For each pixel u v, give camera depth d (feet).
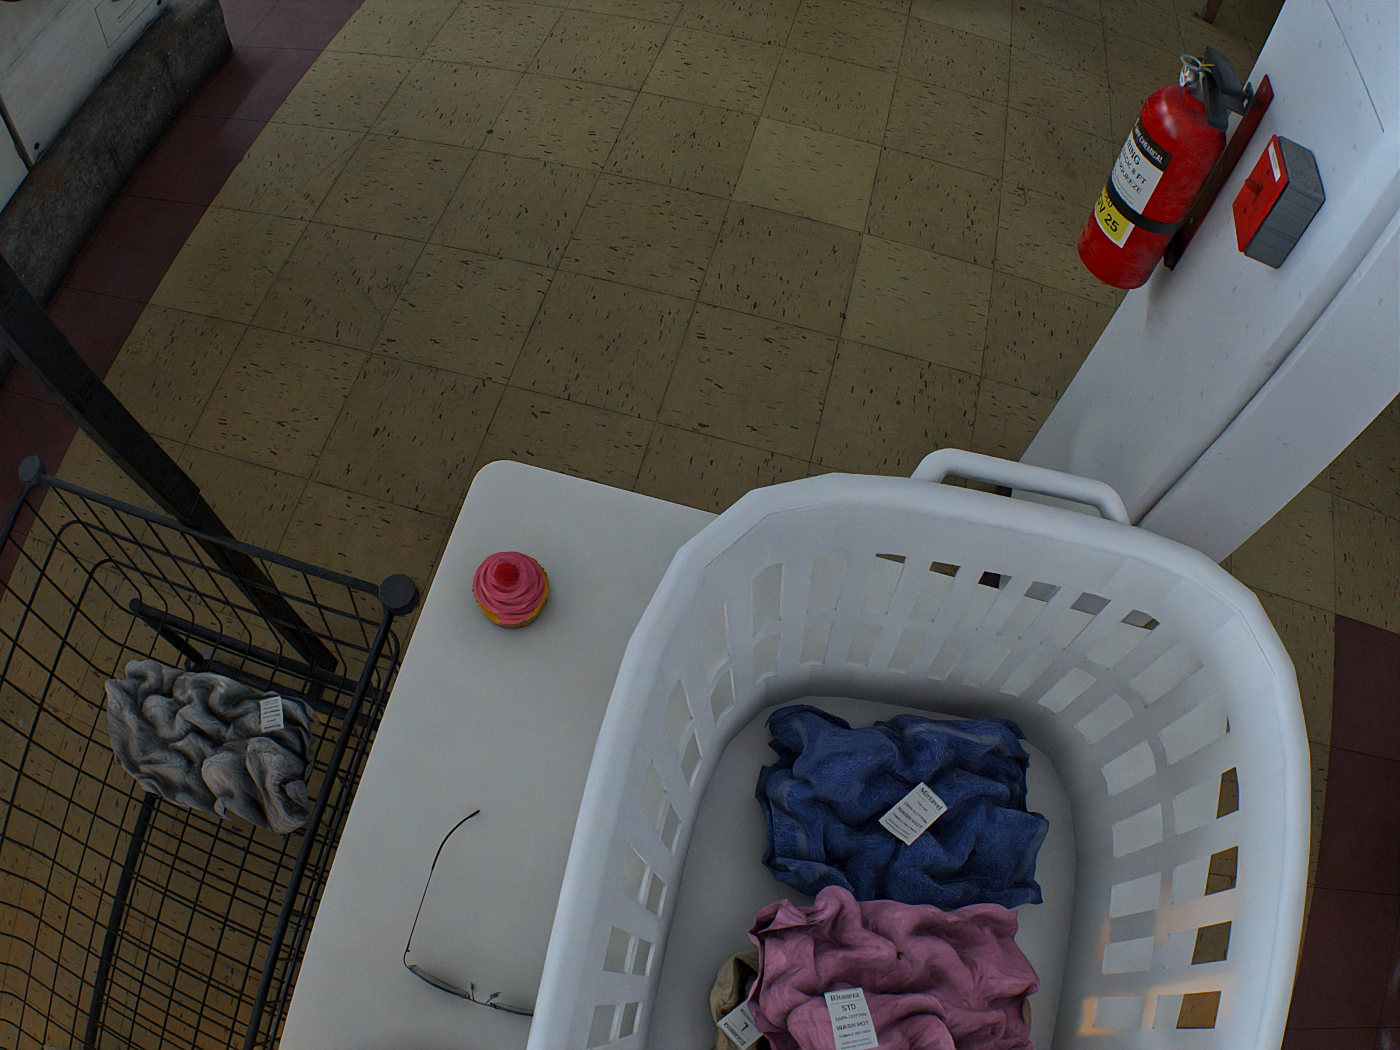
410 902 2.494
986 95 7.968
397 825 2.580
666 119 7.583
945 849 2.474
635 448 6.312
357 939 2.439
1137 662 2.284
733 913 2.515
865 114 7.734
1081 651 2.363
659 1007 2.400
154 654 5.578
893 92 7.884
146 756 3.828
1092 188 7.563
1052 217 7.373
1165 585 2.080
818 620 2.441
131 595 5.727
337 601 5.796
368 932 2.449
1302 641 5.947
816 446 6.378
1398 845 5.304
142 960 4.772
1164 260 3.760
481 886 2.526
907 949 2.170
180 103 7.550
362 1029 2.332
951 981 2.167
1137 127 3.270
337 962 2.406
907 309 6.880
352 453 6.214
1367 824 5.383
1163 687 2.835
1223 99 2.853
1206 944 5.085
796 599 2.329
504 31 8.038
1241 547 6.226
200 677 3.890
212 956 4.844
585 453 6.282
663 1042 2.360
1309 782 1.807
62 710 5.370
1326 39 2.334
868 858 2.444
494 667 2.783
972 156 7.603
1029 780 2.691
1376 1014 4.770
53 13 5.672
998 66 8.174
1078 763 2.606
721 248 7.026
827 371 6.622
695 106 7.665
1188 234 3.623
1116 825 2.652
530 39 7.990
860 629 2.879
